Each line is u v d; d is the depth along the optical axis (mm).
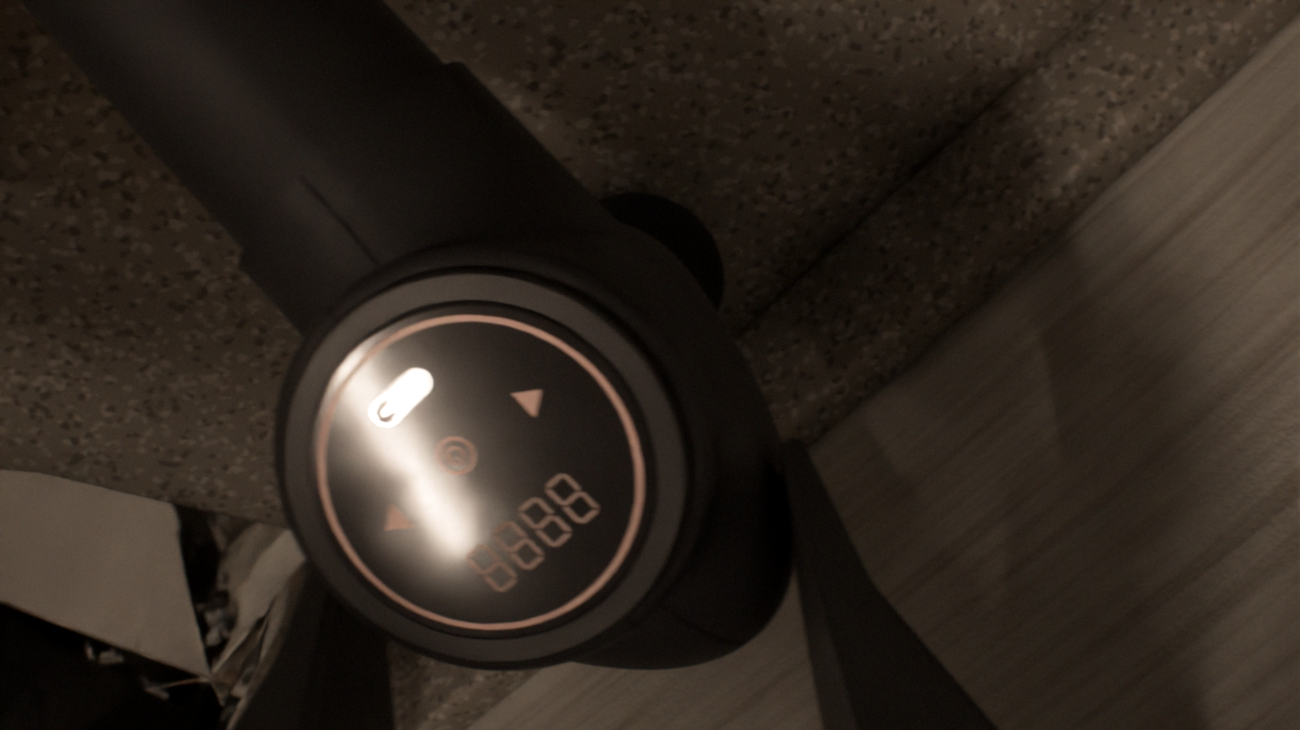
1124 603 274
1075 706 271
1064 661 278
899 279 338
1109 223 320
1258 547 257
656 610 169
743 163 334
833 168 343
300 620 163
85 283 299
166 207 293
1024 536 300
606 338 147
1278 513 257
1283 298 277
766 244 354
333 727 158
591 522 151
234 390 334
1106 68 319
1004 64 336
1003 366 325
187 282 308
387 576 155
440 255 150
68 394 319
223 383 332
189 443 341
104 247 294
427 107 183
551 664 158
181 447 341
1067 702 273
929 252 335
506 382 149
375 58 185
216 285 311
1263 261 285
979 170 335
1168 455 282
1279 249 283
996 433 318
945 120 343
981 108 344
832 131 335
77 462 334
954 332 341
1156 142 315
